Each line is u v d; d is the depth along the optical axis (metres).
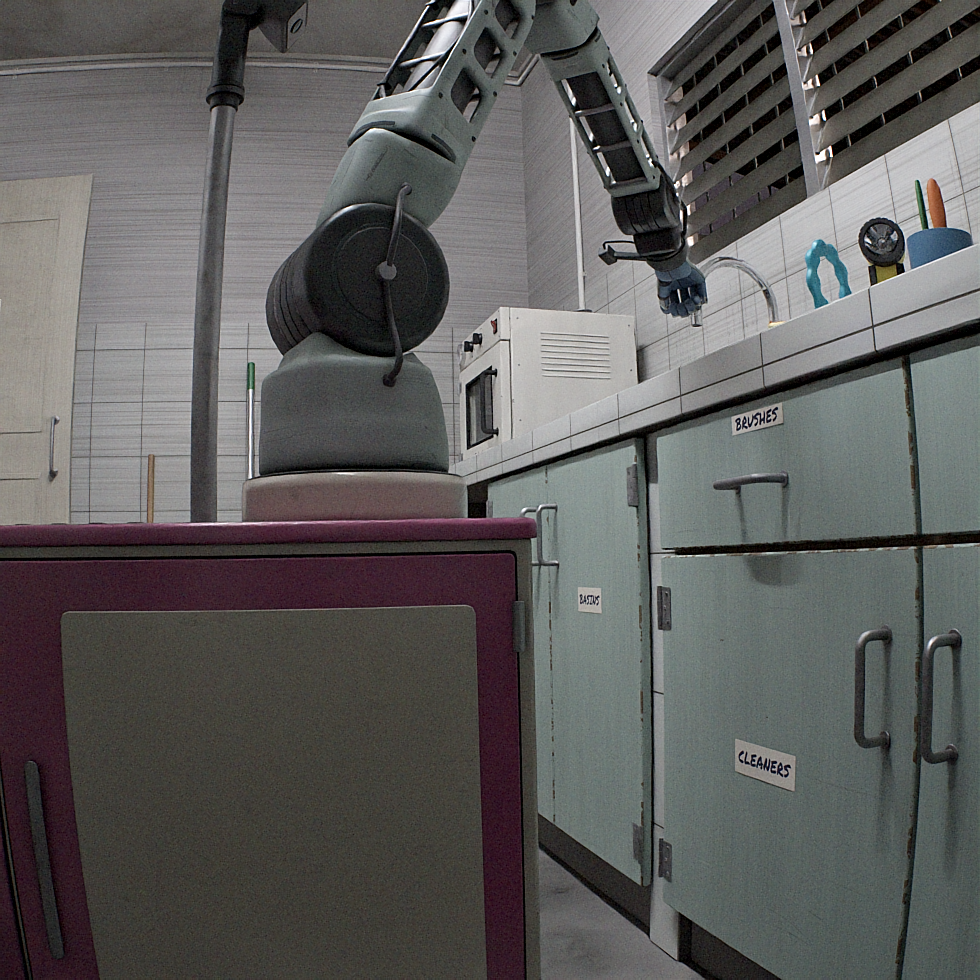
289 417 0.706
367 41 3.420
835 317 0.866
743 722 1.055
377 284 0.719
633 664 1.355
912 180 1.525
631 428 1.339
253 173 3.405
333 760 0.569
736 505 1.076
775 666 0.993
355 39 3.395
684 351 2.449
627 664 1.375
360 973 0.562
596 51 1.008
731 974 1.120
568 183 3.252
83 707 0.536
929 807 0.734
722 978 1.142
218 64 1.037
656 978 1.182
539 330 2.524
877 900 0.791
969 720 0.694
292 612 0.569
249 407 3.300
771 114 3.696
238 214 3.380
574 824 1.580
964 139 1.370
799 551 0.956
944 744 0.722
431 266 0.748
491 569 0.599
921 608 0.769
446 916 0.577
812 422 0.925
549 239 3.458
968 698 0.697
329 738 0.569
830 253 0.977
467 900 0.581
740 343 1.044
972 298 0.676
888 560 0.809
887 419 0.807
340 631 0.575
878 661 0.820
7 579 0.531
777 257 1.996
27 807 0.523
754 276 1.848
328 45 3.424
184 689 0.551
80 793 0.531
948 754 0.705
